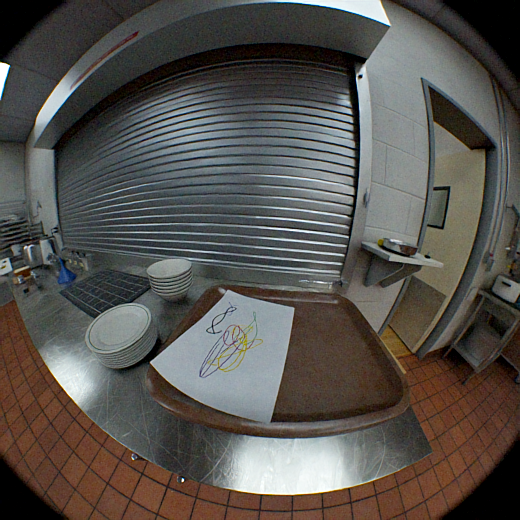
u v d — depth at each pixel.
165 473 0.232
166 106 0.416
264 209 0.524
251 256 0.586
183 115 0.427
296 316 0.345
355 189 0.448
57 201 0.657
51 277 0.398
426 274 0.915
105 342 0.186
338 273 0.562
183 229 0.582
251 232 0.552
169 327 0.331
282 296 0.418
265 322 0.322
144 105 0.408
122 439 0.078
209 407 0.135
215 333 0.280
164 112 0.422
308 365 0.212
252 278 0.603
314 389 0.168
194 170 0.507
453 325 0.611
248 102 0.392
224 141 0.456
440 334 0.647
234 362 0.219
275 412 0.139
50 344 0.145
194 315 0.308
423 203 0.424
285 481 0.065
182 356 0.213
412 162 0.374
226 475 0.073
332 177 0.455
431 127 0.264
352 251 0.514
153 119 0.434
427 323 0.801
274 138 0.433
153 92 0.381
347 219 0.492
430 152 0.319
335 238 0.516
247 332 0.290
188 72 0.344
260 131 0.429
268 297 0.420
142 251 0.652
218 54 0.306
